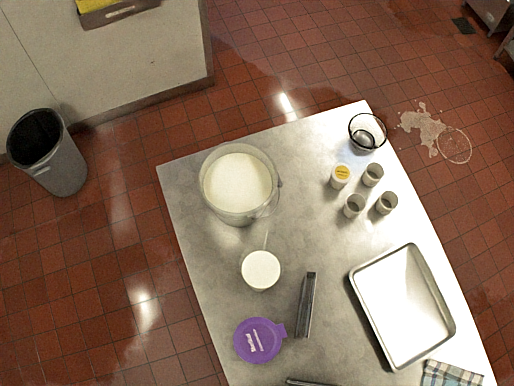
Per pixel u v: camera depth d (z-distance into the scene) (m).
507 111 2.497
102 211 2.175
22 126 1.898
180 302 1.996
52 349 1.870
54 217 2.156
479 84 2.579
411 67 2.604
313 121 1.402
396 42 2.693
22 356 1.841
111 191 2.222
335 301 1.167
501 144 2.386
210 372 1.863
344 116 1.412
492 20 2.612
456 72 2.610
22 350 1.854
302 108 2.443
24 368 1.816
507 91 2.571
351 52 2.634
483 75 2.616
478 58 2.683
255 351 1.003
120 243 2.108
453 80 2.578
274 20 2.739
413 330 1.128
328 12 2.788
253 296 1.172
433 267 1.205
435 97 2.510
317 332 1.132
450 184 2.264
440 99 2.505
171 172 1.321
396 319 1.142
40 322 1.923
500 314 1.955
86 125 2.341
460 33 2.780
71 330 1.917
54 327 1.917
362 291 1.177
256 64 2.572
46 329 1.910
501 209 2.204
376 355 1.103
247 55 2.602
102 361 1.863
